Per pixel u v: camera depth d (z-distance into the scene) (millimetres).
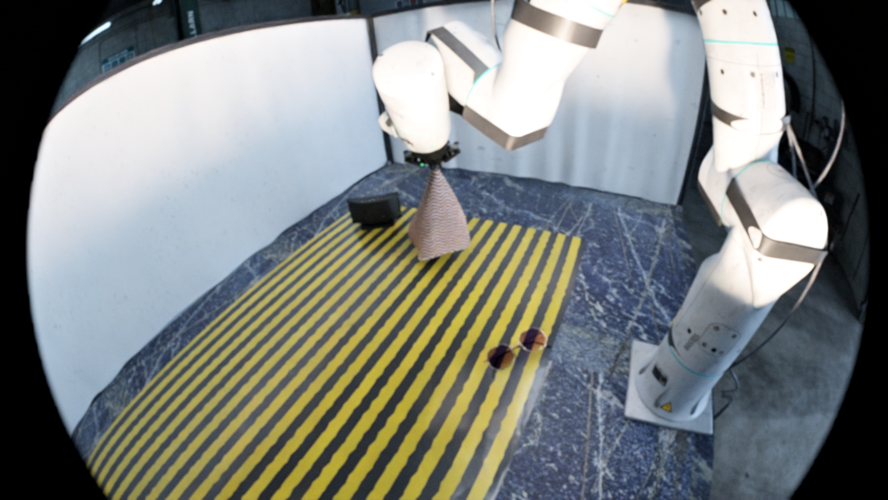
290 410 521
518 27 310
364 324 695
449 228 816
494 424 489
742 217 267
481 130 435
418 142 524
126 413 455
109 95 422
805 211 190
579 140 1082
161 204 647
